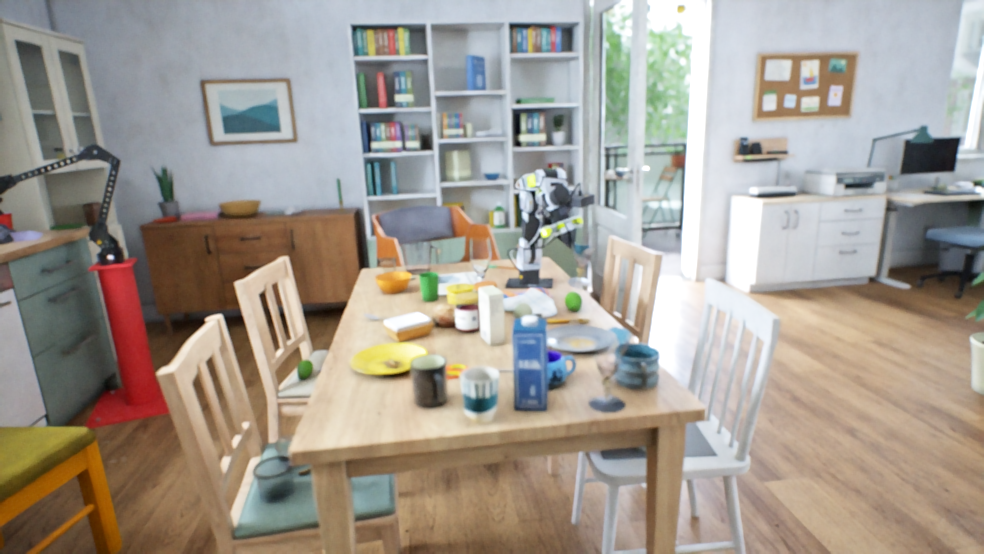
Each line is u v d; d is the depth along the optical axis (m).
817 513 1.957
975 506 1.964
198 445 1.238
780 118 4.574
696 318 3.945
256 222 3.819
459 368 1.429
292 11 3.902
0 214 2.587
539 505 2.049
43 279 2.583
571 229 1.848
